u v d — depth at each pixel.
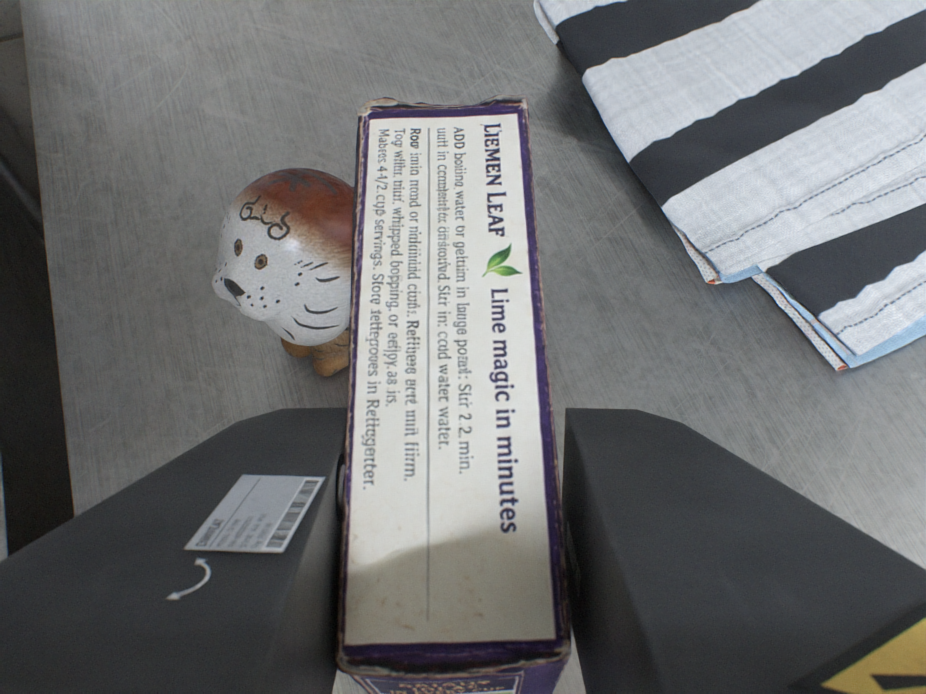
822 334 0.289
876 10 0.357
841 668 0.062
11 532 0.337
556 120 0.355
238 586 0.072
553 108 0.358
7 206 0.448
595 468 0.096
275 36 0.385
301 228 0.229
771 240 0.303
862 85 0.339
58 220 0.334
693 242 0.306
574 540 0.106
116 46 0.384
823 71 0.345
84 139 0.355
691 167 0.321
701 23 0.360
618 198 0.333
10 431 0.365
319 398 0.291
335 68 0.374
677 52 0.352
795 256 0.304
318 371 0.287
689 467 0.097
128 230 0.330
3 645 0.064
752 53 0.352
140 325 0.308
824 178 0.318
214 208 0.335
